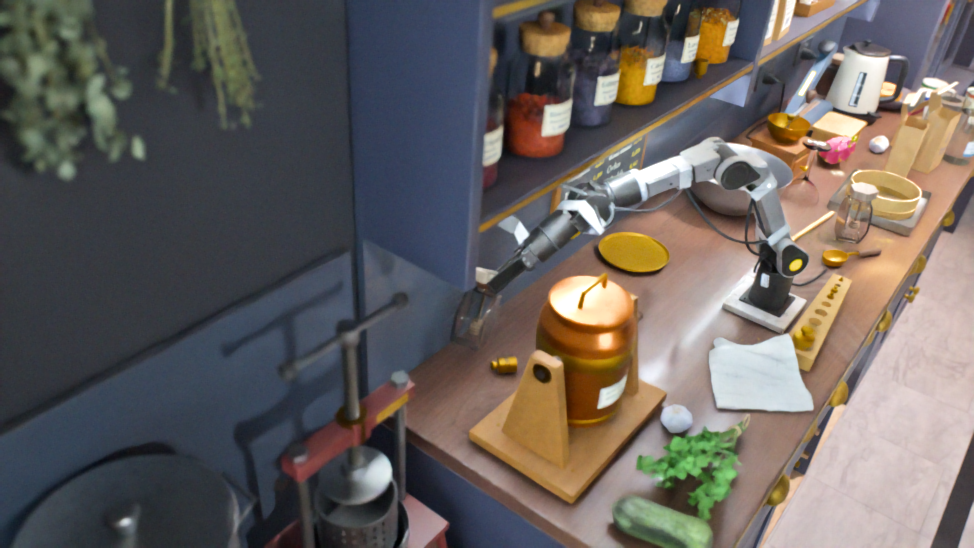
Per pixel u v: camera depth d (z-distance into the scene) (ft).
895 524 7.549
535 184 3.602
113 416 2.968
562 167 3.764
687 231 6.104
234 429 3.549
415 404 4.341
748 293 5.334
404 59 3.043
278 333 3.522
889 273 5.795
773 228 4.798
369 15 3.059
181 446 3.323
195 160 2.862
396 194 3.424
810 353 4.794
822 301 5.265
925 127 6.962
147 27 2.512
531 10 3.017
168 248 2.925
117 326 2.885
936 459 8.298
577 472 3.906
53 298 2.634
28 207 2.441
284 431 3.849
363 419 3.337
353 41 3.179
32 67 1.980
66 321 2.708
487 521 4.107
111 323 2.859
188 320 3.145
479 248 4.619
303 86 3.127
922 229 6.383
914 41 8.976
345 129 3.415
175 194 2.853
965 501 7.846
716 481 3.852
